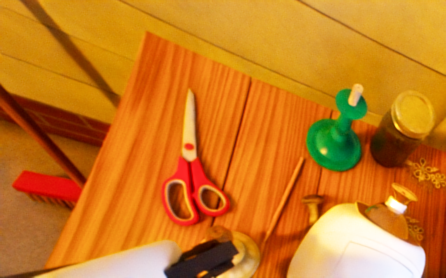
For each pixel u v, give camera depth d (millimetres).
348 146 554
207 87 504
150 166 450
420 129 481
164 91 480
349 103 451
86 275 161
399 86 721
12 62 863
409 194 358
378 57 658
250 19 624
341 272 287
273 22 622
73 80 881
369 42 629
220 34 666
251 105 524
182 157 462
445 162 660
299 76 733
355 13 582
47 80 901
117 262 178
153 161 452
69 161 945
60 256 396
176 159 463
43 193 1053
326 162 543
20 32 769
